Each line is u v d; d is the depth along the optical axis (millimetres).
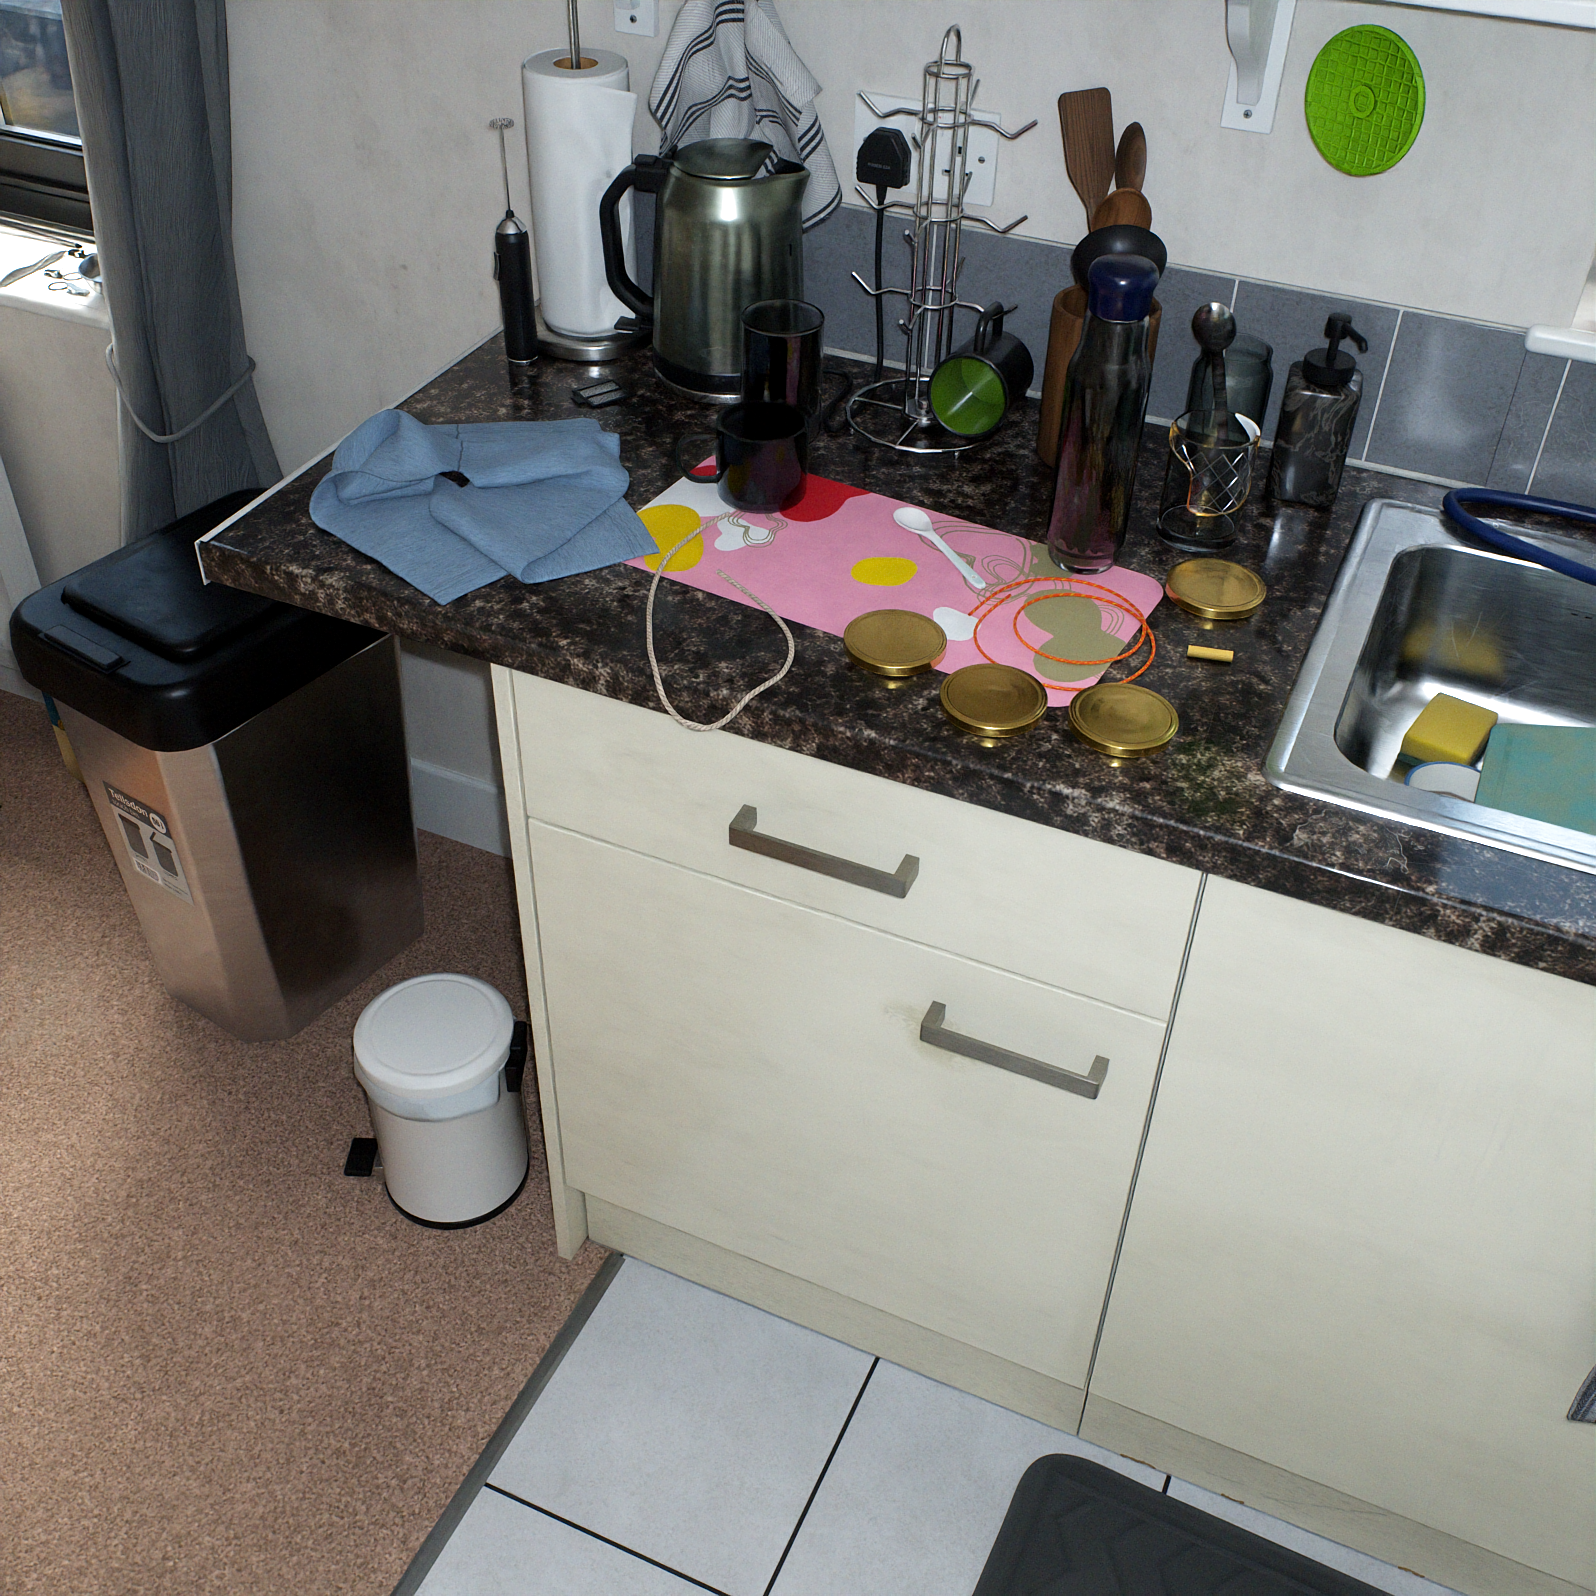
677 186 1644
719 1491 1815
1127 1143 1509
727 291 1672
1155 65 1551
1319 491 1604
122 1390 1893
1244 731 1345
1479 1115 1324
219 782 1978
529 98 1690
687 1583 1739
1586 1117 1282
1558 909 1193
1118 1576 1742
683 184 1639
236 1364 1920
